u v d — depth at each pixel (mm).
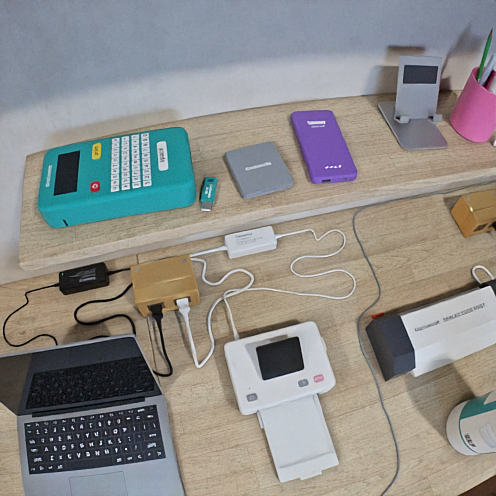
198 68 525
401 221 963
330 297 849
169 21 449
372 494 650
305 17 494
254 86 581
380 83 637
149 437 678
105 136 574
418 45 578
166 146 504
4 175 571
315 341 738
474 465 674
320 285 865
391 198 992
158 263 789
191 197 498
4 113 477
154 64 498
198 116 603
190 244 901
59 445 655
